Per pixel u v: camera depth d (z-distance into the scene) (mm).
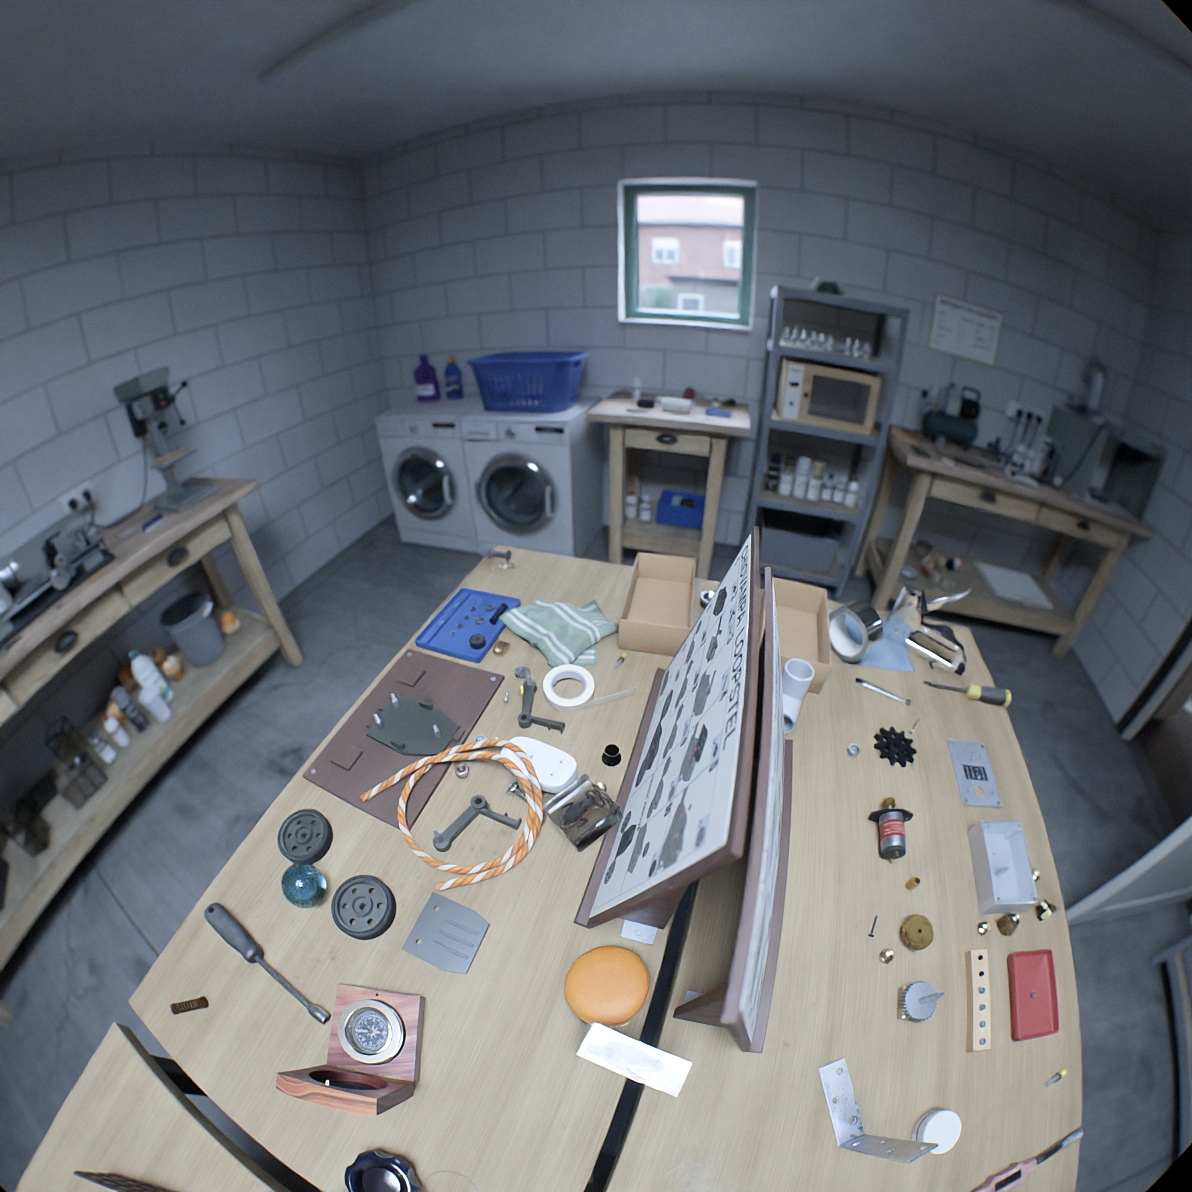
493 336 2468
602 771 631
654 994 783
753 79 1163
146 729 1241
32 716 987
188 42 426
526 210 1973
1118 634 1346
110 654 1374
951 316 1545
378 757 639
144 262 1106
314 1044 300
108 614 1013
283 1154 180
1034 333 1371
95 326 1015
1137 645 1191
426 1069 300
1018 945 307
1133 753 1091
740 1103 261
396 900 465
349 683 1847
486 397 2173
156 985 295
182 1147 137
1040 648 1771
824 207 1518
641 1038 698
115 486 1312
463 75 1190
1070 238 995
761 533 2281
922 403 1707
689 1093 279
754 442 2333
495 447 2219
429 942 421
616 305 2159
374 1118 243
